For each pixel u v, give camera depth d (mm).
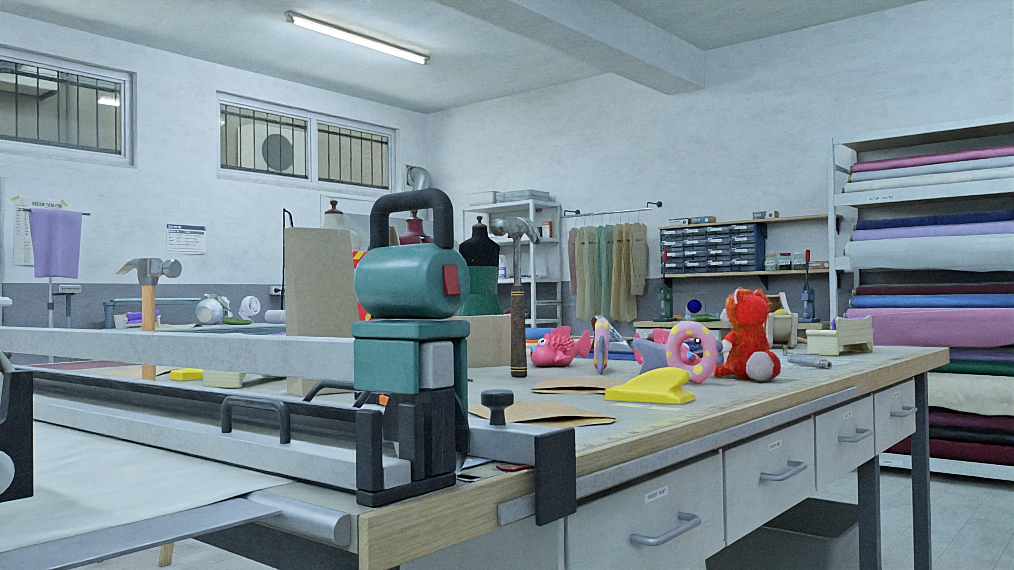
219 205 5949
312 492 661
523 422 996
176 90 5705
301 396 1327
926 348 2253
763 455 1245
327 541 595
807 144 5332
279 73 6238
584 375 1615
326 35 5360
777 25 5288
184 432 816
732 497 1150
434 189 688
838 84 5204
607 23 4773
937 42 4831
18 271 4883
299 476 689
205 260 5852
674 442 959
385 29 5257
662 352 1442
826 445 1485
